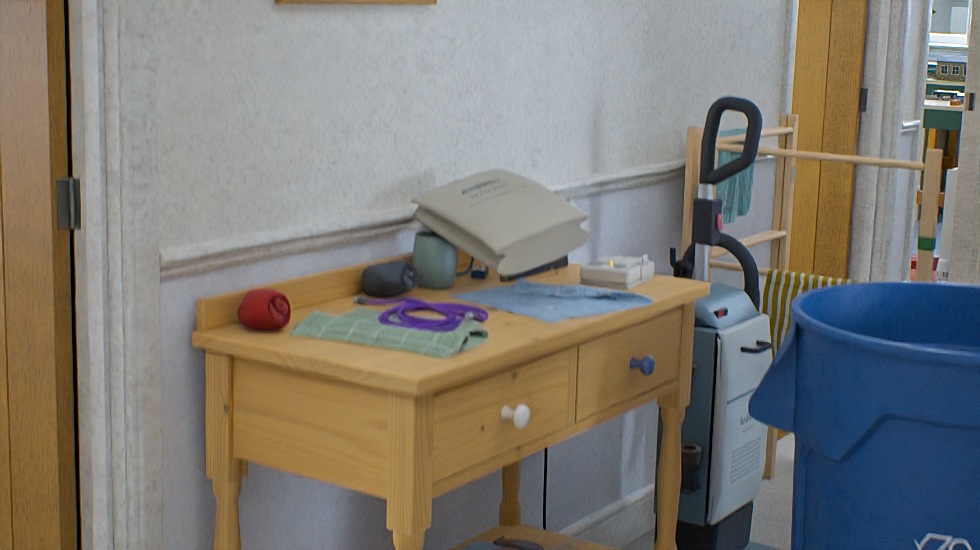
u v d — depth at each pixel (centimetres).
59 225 222.3
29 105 220.0
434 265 265.3
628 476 365.0
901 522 250.8
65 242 223.9
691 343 282.5
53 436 227.8
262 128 241.2
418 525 214.8
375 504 280.0
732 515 327.6
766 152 342.5
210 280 235.8
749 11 388.0
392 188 271.7
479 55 289.2
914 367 243.4
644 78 345.5
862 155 495.4
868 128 493.0
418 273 266.9
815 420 261.8
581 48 320.5
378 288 256.5
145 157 218.7
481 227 251.7
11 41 220.1
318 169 254.0
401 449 212.7
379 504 281.0
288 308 231.7
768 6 397.4
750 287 335.9
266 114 241.5
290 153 247.5
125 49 213.9
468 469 224.8
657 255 362.6
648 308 261.5
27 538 234.6
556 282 277.0
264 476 252.7
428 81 276.6
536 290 265.7
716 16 372.4
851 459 256.1
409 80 271.8
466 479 224.5
